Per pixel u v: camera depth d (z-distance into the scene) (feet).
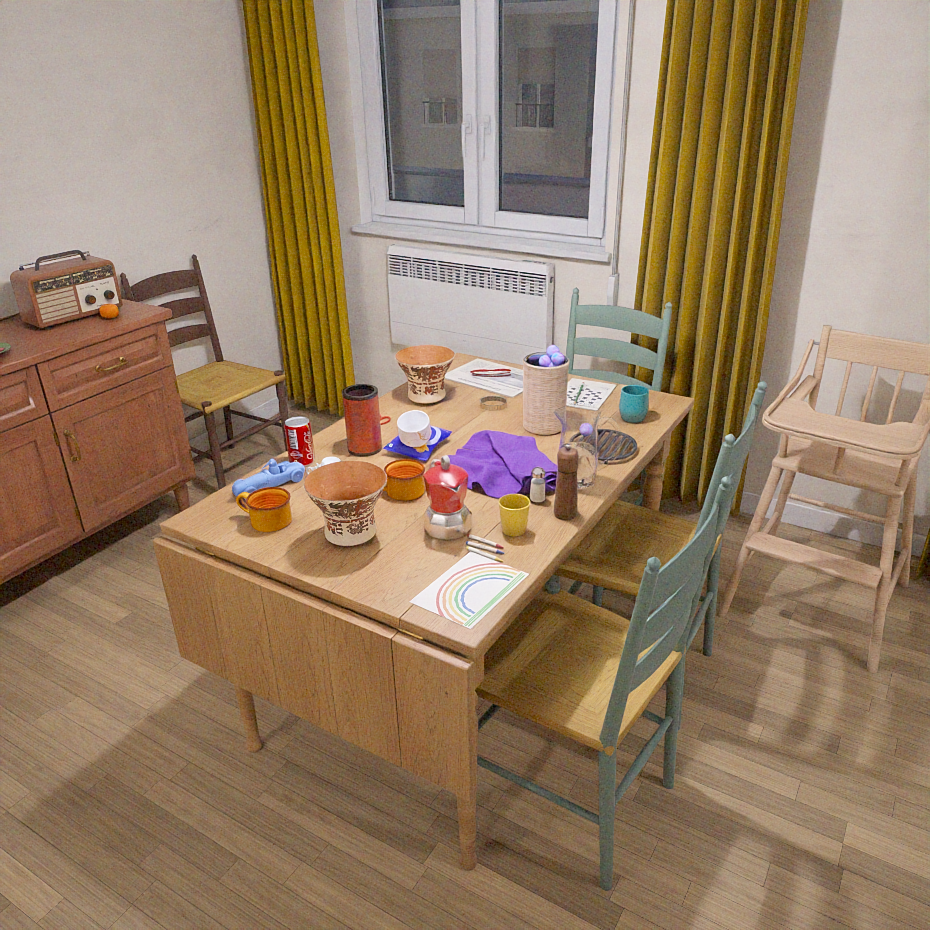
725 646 8.365
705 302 9.205
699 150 8.656
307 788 6.881
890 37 7.816
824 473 7.861
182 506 10.687
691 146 8.657
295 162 11.520
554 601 6.720
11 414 8.199
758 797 6.708
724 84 8.329
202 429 12.493
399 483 6.231
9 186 9.169
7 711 7.751
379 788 6.866
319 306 12.331
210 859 6.301
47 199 9.579
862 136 8.273
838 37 8.034
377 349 12.960
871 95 8.089
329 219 11.511
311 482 5.717
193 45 10.796
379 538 5.835
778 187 8.273
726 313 9.098
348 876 6.149
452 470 5.682
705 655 8.238
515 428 7.428
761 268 8.855
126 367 9.259
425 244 11.642
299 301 12.639
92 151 9.922
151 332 9.412
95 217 10.157
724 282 9.173
